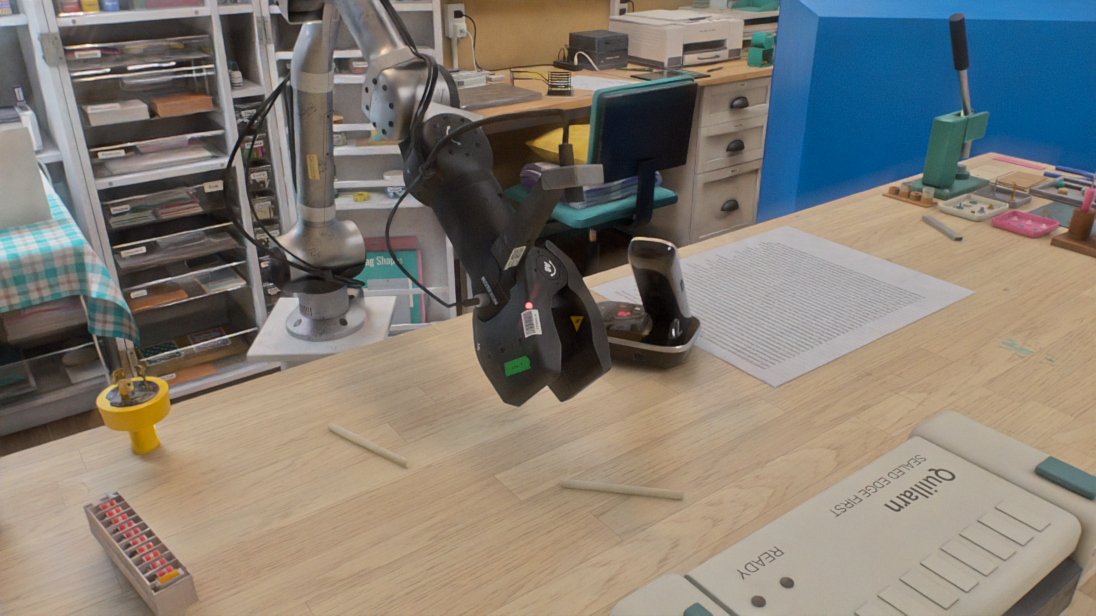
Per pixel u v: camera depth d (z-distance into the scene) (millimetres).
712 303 1007
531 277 697
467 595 584
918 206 1329
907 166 1803
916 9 1811
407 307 2619
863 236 1210
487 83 3025
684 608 475
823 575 501
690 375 856
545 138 2751
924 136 1771
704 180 3306
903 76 1727
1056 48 1662
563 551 624
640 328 880
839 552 519
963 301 1012
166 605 536
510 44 3287
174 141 2363
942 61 1704
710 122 3212
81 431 2349
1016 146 1752
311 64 932
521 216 680
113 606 576
